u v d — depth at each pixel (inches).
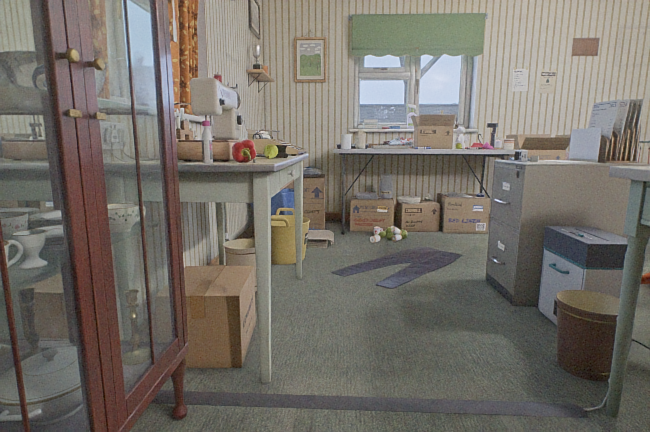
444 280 96.14
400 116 388.21
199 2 91.36
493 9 151.69
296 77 158.56
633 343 66.11
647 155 158.42
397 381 55.38
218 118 62.94
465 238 138.55
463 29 151.42
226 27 108.60
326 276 98.75
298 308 79.65
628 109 78.00
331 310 78.75
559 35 152.21
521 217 77.77
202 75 94.19
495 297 85.65
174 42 79.83
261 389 53.49
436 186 164.47
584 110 156.56
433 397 51.92
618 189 75.97
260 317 53.16
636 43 151.45
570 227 74.20
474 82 158.81
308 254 118.13
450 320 74.47
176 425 46.65
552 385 54.58
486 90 156.95
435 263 108.52
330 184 166.37
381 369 58.30
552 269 73.06
